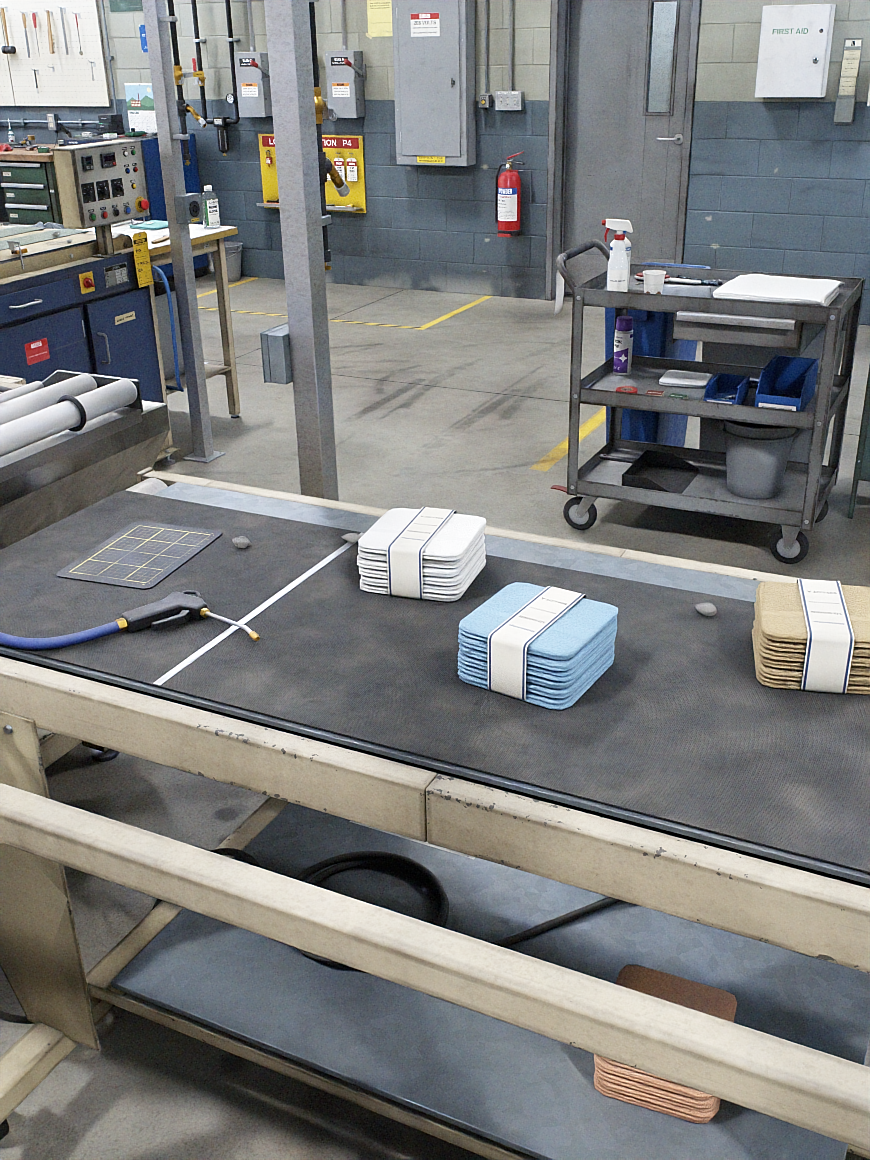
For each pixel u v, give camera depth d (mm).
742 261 7042
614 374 4173
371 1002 1732
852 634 1436
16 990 1893
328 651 1598
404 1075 1609
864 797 1271
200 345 4758
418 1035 1673
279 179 2226
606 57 7073
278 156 2208
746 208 6911
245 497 2151
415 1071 1615
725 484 4065
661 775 1316
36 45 8662
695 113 6828
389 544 1719
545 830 1261
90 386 2371
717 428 4351
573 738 1389
